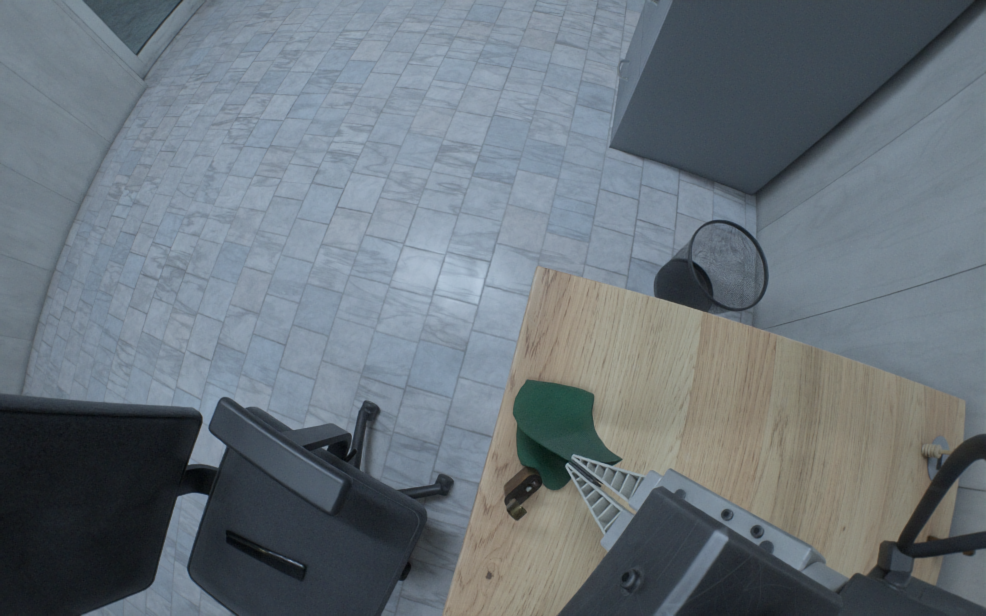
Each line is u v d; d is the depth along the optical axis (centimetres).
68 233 122.7
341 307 112.2
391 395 106.6
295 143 126.0
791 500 31.8
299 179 122.4
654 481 18.1
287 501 56.9
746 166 106.0
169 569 92.9
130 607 87.8
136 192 125.3
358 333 110.5
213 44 144.6
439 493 93.6
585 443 29.6
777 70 67.8
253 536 55.6
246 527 55.9
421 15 140.6
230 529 55.8
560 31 136.8
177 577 92.4
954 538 5.1
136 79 132.0
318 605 53.4
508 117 126.1
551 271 37.4
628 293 36.9
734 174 112.3
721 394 34.6
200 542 55.3
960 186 37.6
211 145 128.2
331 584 54.4
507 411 34.7
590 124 125.3
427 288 113.0
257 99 132.5
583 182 120.0
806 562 9.1
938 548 5.4
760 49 64.7
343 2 145.6
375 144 124.6
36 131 89.2
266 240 117.6
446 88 129.6
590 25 138.0
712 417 34.1
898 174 53.8
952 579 25.4
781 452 33.0
